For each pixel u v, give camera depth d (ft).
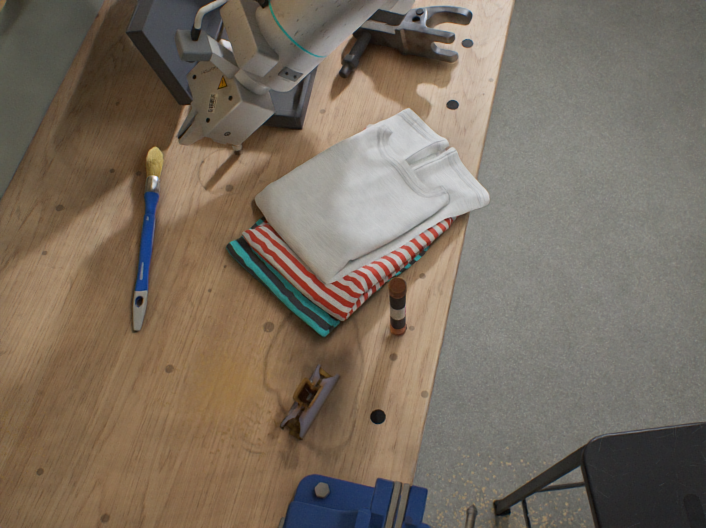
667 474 3.994
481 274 6.915
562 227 7.095
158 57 3.709
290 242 3.588
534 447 6.223
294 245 3.572
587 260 6.939
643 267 6.889
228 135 3.574
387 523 2.740
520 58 7.980
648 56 7.933
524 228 7.104
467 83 4.110
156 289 3.640
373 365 3.437
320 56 3.334
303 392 3.254
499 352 6.586
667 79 7.796
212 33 4.174
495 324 6.700
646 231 7.047
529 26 8.165
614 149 7.449
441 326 3.508
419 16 4.105
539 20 8.196
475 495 6.075
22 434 3.355
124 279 3.669
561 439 6.244
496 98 7.766
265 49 3.233
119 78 4.208
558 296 6.795
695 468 4.002
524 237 7.063
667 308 6.709
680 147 7.433
